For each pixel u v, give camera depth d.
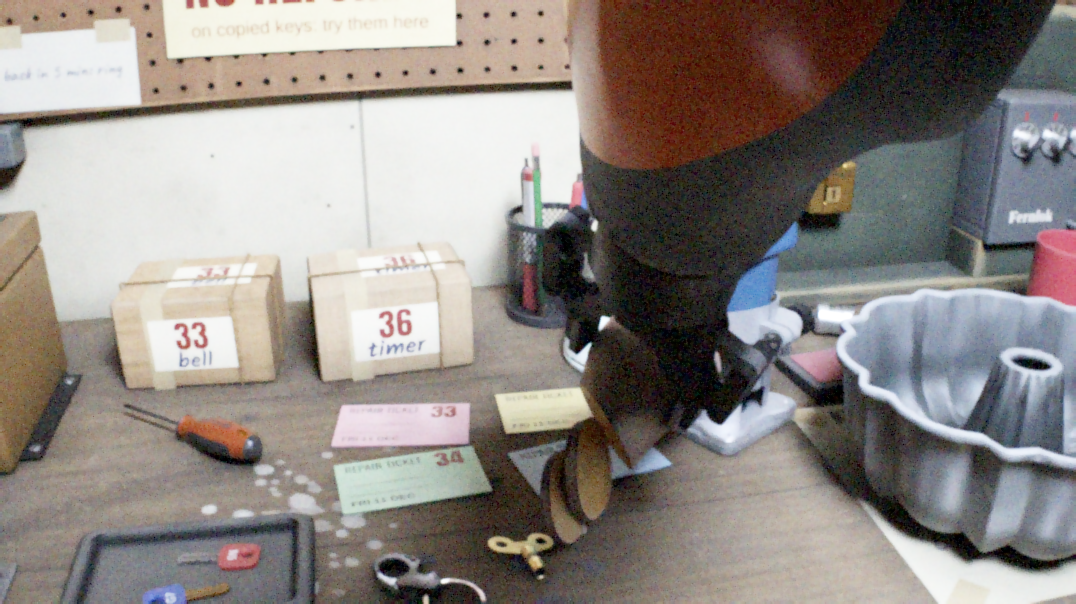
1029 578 0.523
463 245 0.945
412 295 0.754
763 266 0.634
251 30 0.797
